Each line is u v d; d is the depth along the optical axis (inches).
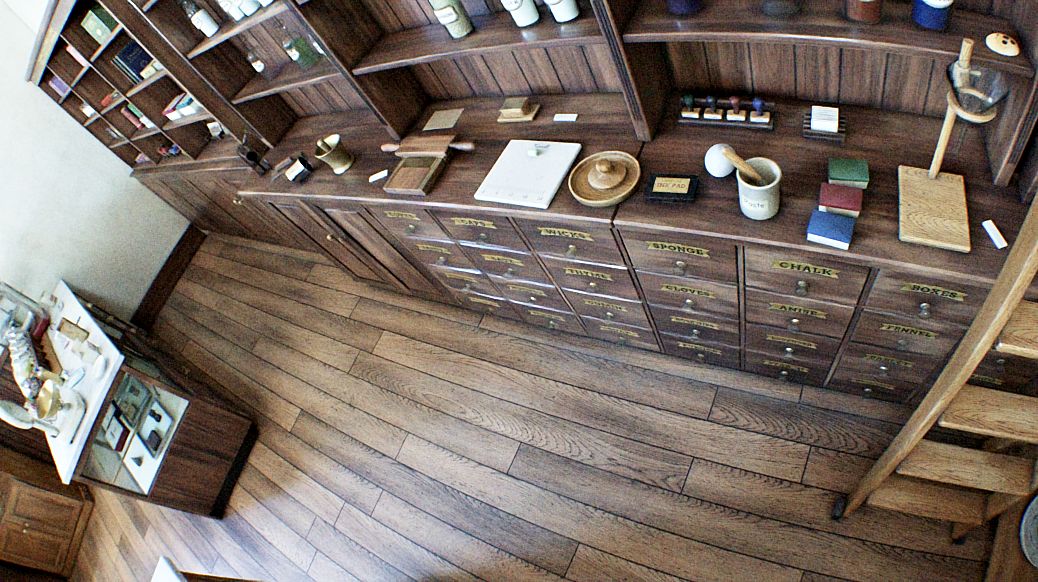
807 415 56.88
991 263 25.22
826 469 52.47
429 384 80.89
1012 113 23.13
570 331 72.04
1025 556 31.11
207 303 122.63
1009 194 26.58
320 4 42.66
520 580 58.97
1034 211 15.74
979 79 26.89
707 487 57.25
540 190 43.01
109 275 117.13
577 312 63.55
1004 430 24.13
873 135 33.94
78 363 68.55
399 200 50.90
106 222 113.49
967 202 27.93
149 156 99.36
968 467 30.84
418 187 49.12
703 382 64.68
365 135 61.78
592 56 44.44
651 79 39.78
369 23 48.61
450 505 68.27
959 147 30.16
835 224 30.35
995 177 27.03
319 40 44.29
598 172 40.79
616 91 47.59
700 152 39.52
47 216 96.51
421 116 58.74
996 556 32.98
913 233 28.19
